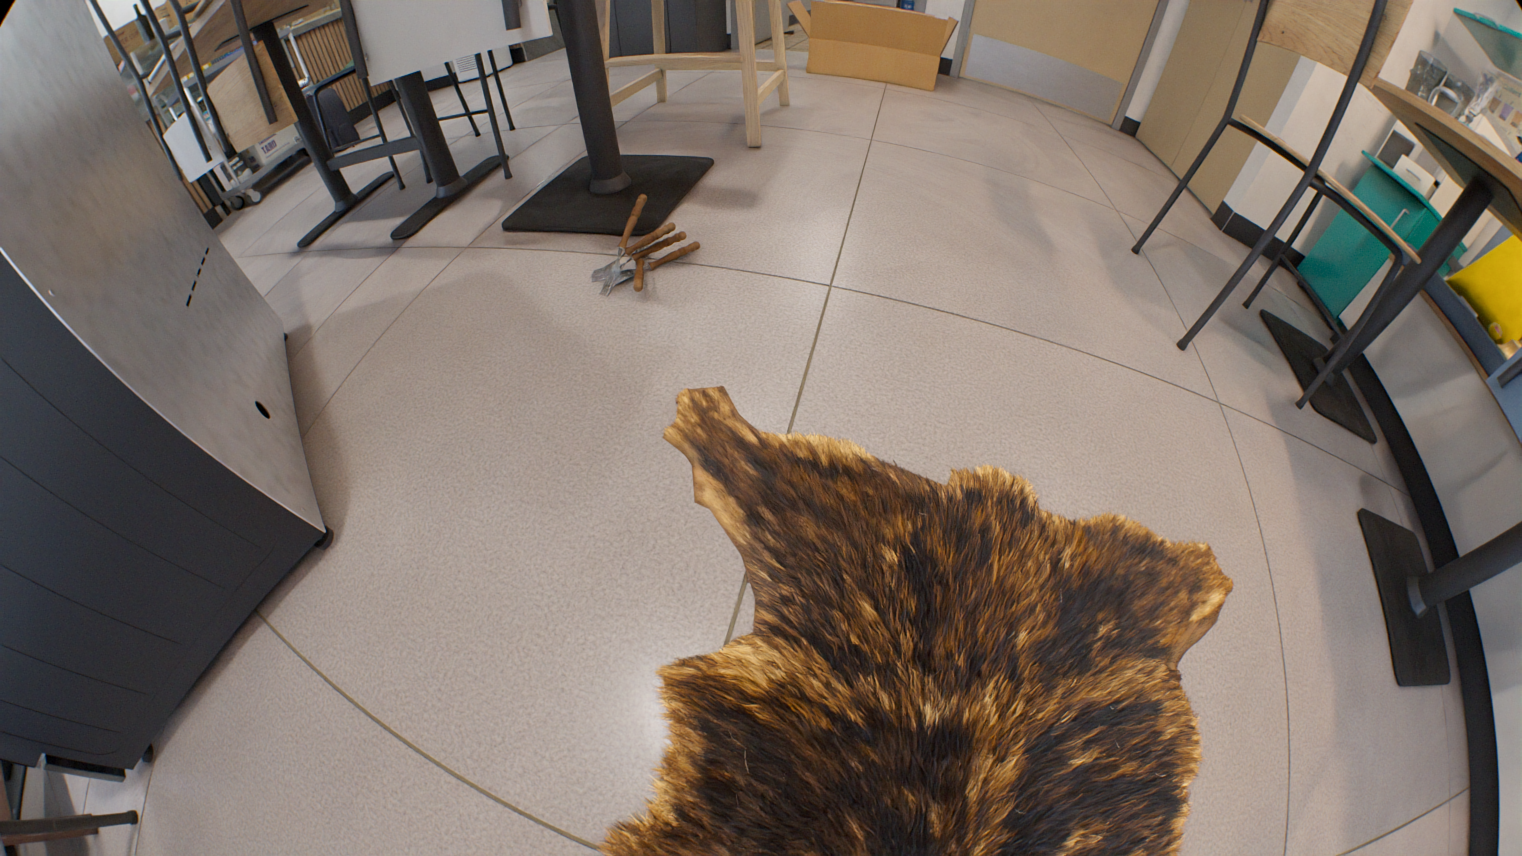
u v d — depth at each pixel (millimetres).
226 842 201
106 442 150
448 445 540
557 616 427
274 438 418
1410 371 495
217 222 1406
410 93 708
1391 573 381
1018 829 302
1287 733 304
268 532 351
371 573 434
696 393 586
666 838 315
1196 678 371
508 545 467
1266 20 309
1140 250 909
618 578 453
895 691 389
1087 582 435
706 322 665
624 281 725
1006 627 417
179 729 256
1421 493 455
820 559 465
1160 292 803
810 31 1586
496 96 1736
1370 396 664
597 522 487
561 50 2568
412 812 296
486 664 393
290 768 286
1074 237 894
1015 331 682
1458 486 325
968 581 446
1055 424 574
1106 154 1404
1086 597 432
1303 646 364
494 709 369
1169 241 978
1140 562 451
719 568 463
